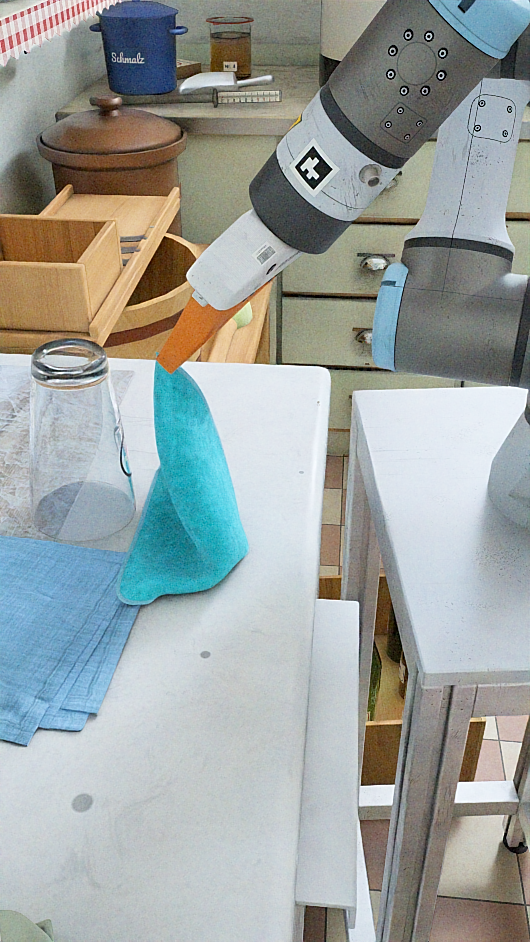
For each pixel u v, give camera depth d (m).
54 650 0.598
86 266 1.032
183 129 1.644
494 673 0.607
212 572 0.645
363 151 0.464
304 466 0.789
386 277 0.694
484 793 1.318
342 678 0.606
